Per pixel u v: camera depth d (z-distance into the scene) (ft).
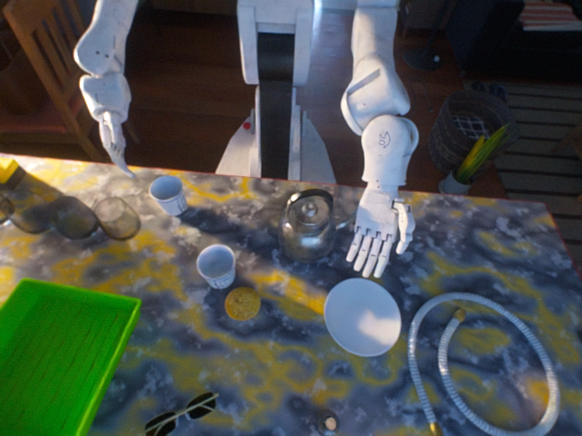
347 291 2.268
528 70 7.615
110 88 2.581
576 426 1.889
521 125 7.000
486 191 5.910
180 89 7.320
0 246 2.405
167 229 2.541
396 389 1.957
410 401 1.924
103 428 1.796
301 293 2.280
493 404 1.934
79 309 2.150
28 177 2.787
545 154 6.501
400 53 8.561
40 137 4.492
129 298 2.044
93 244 2.442
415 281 2.366
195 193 2.756
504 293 2.339
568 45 7.041
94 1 6.009
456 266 2.449
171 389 1.913
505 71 7.673
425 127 6.879
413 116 7.076
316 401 1.905
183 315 2.162
